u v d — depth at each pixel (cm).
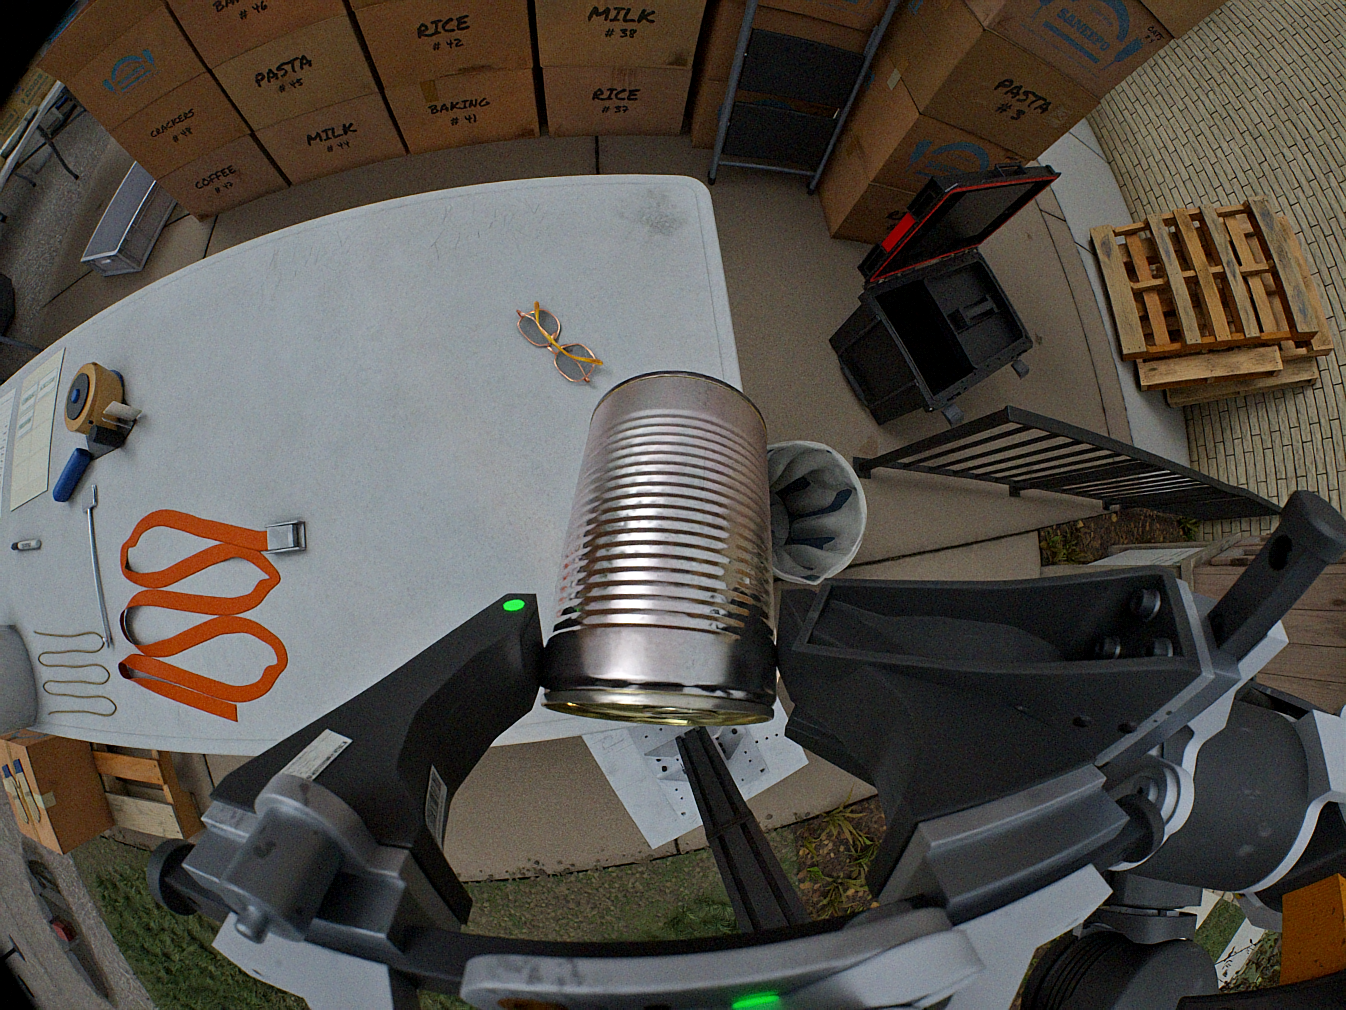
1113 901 14.8
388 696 6.9
